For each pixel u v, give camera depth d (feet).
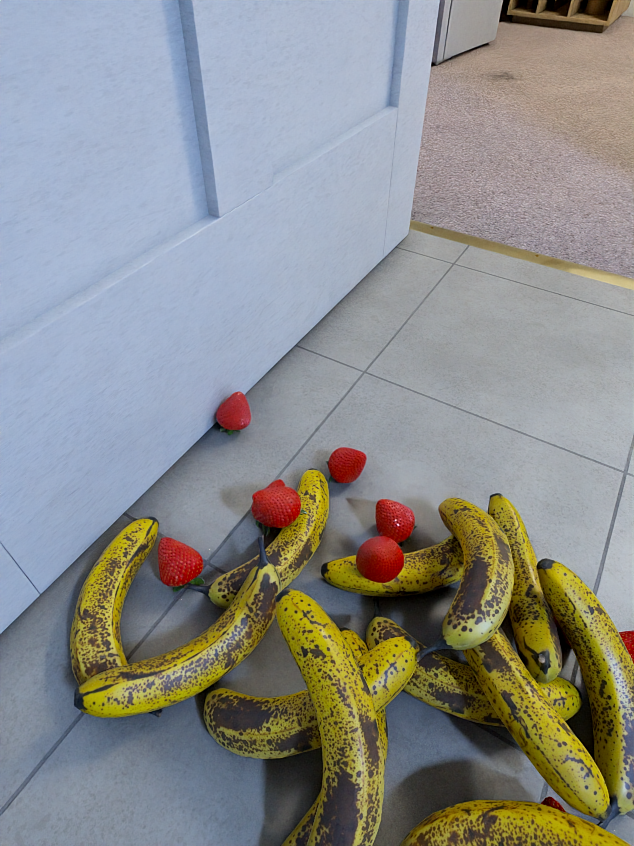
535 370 2.392
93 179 1.289
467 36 6.196
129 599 1.630
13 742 1.363
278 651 1.527
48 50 1.090
